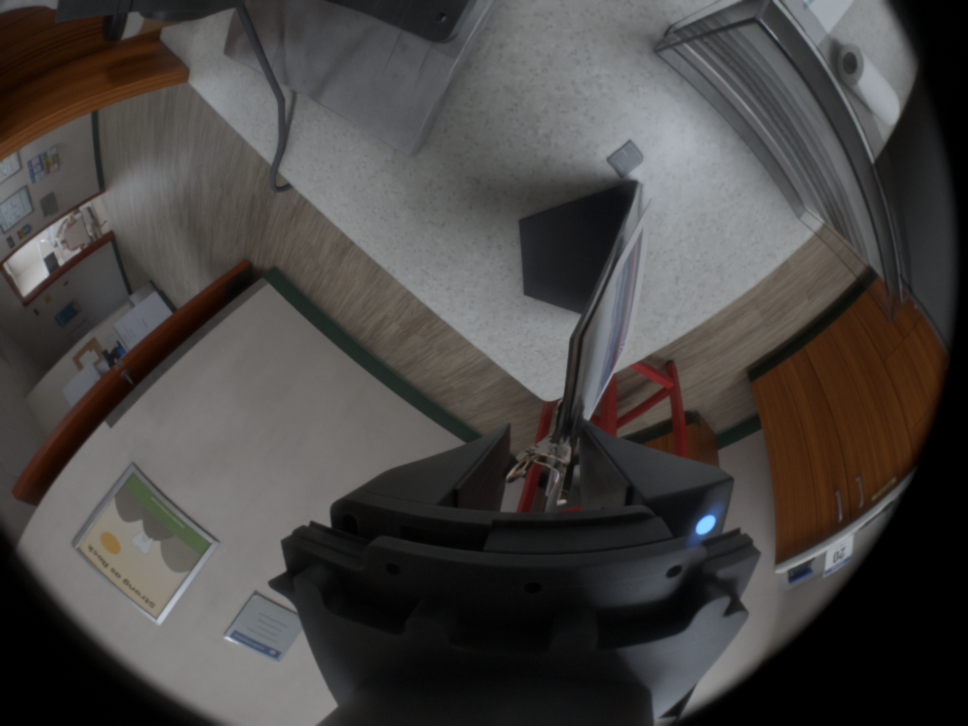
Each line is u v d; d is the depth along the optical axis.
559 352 0.250
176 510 0.658
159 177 1.768
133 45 0.197
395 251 0.259
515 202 0.201
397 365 1.637
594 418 1.147
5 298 1.214
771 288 0.715
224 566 0.625
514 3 0.138
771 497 0.556
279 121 0.211
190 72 0.242
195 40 0.218
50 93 0.101
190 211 1.761
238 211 1.519
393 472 0.064
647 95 0.137
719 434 1.078
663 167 0.153
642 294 0.197
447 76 0.163
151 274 3.004
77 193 2.230
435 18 0.139
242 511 0.838
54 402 1.485
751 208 0.136
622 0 0.114
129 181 2.116
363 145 0.220
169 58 0.226
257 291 1.477
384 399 1.553
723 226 0.151
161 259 2.518
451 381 1.541
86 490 0.414
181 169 1.582
